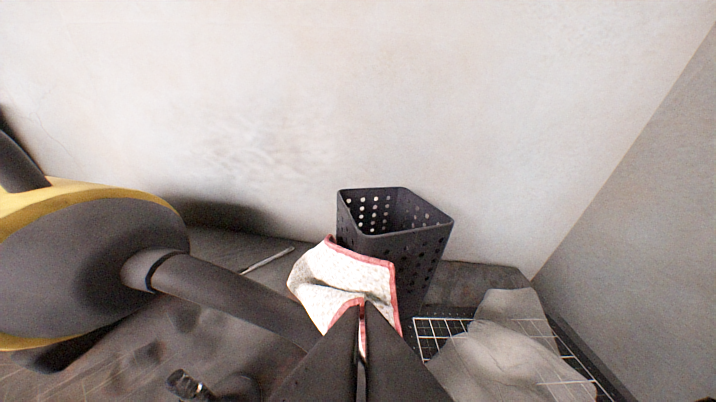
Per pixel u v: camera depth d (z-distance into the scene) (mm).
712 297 162
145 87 267
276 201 346
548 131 248
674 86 204
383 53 226
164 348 175
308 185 325
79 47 245
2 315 97
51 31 237
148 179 351
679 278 186
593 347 256
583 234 296
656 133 218
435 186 305
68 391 134
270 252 332
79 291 117
